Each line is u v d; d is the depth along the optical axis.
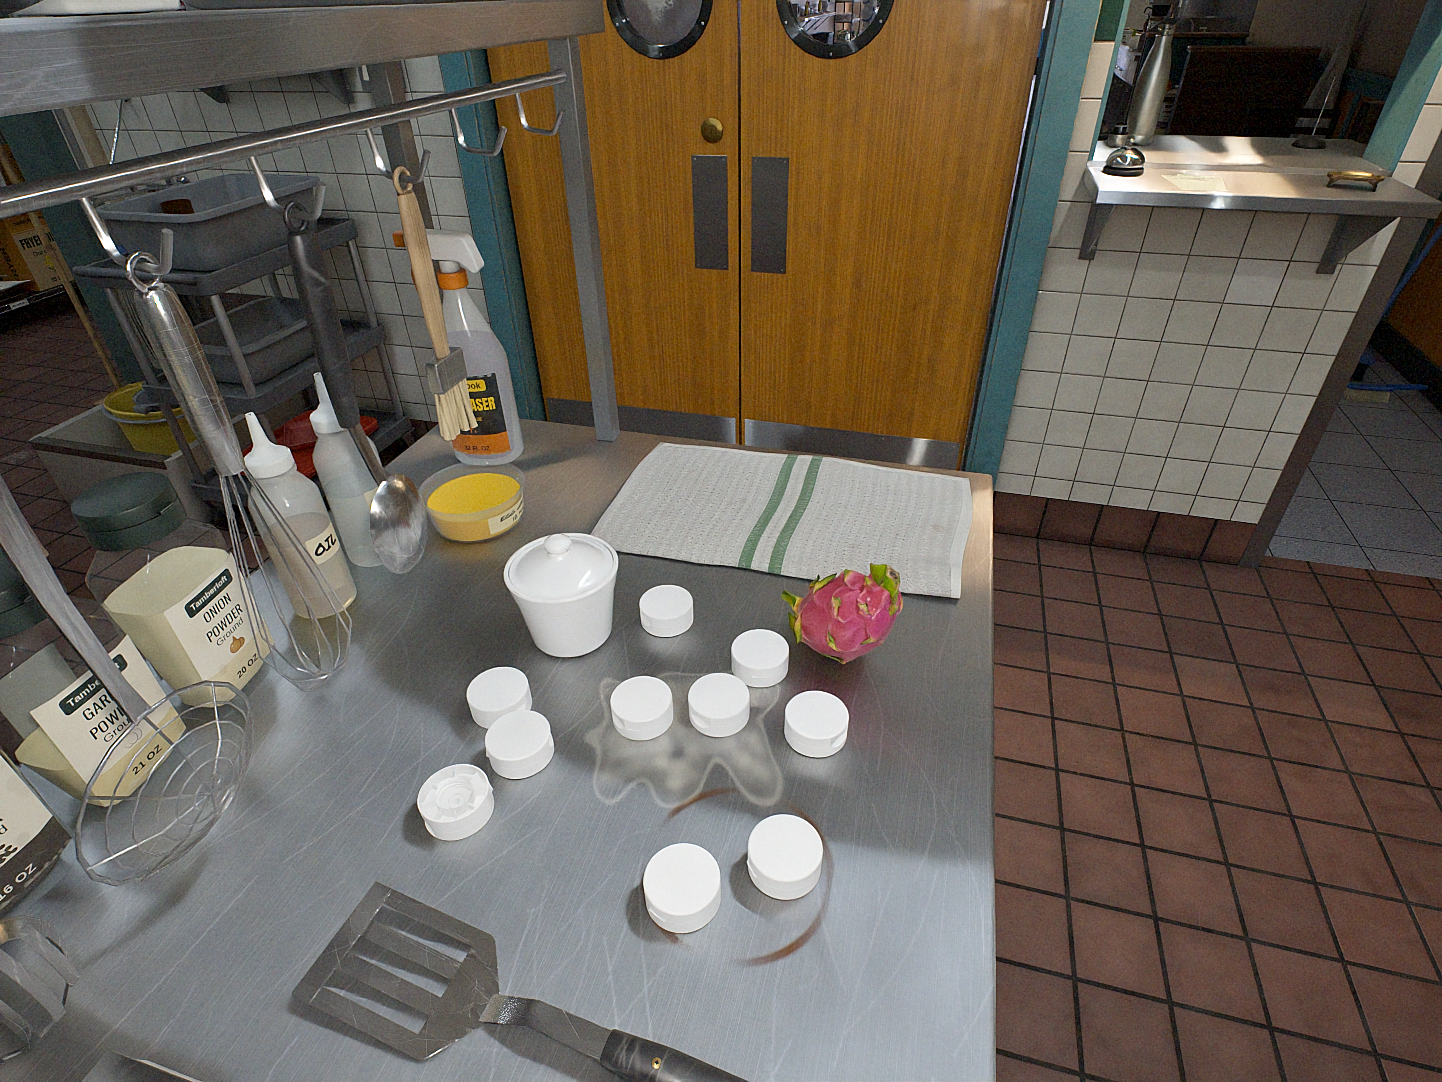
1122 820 1.579
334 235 2.280
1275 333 1.882
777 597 0.761
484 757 0.609
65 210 2.786
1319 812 1.583
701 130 2.024
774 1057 0.434
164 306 0.388
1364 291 1.781
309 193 2.229
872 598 0.620
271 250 2.081
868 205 2.021
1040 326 2.024
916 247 2.047
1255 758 1.696
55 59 0.316
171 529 0.571
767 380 2.386
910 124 1.889
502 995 0.457
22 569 0.359
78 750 0.527
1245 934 1.384
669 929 0.491
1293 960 1.345
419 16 0.520
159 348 0.397
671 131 2.050
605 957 0.481
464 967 0.472
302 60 0.434
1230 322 1.895
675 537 0.836
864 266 2.112
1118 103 6.685
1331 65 4.189
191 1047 0.443
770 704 0.648
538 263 2.373
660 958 0.480
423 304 0.598
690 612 0.719
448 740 0.623
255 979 0.473
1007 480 2.299
